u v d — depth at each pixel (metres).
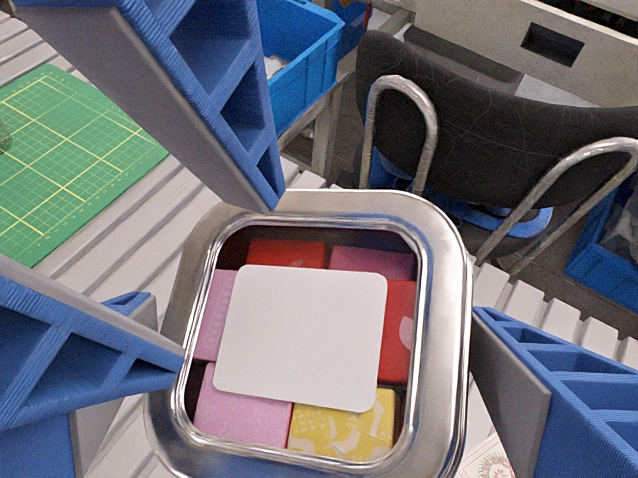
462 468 0.374
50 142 0.528
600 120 0.471
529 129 0.477
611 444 0.053
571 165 0.481
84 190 0.494
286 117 0.970
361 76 0.581
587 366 0.077
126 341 0.053
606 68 0.799
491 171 0.533
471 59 1.632
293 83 0.924
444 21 0.901
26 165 0.506
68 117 0.552
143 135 0.546
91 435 0.071
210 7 0.056
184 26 0.060
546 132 0.476
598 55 0.793
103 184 0.501
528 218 0.763
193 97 0.050
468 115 0.488
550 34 0.812
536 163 0.510
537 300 0.468
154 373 0.061
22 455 0.055
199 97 0.051
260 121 0.062
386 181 0.768
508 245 0.742
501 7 0.829
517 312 0.458
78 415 0.066
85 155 0.521
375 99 0.536
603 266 1.265
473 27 0.878
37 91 0.572
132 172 0.513
